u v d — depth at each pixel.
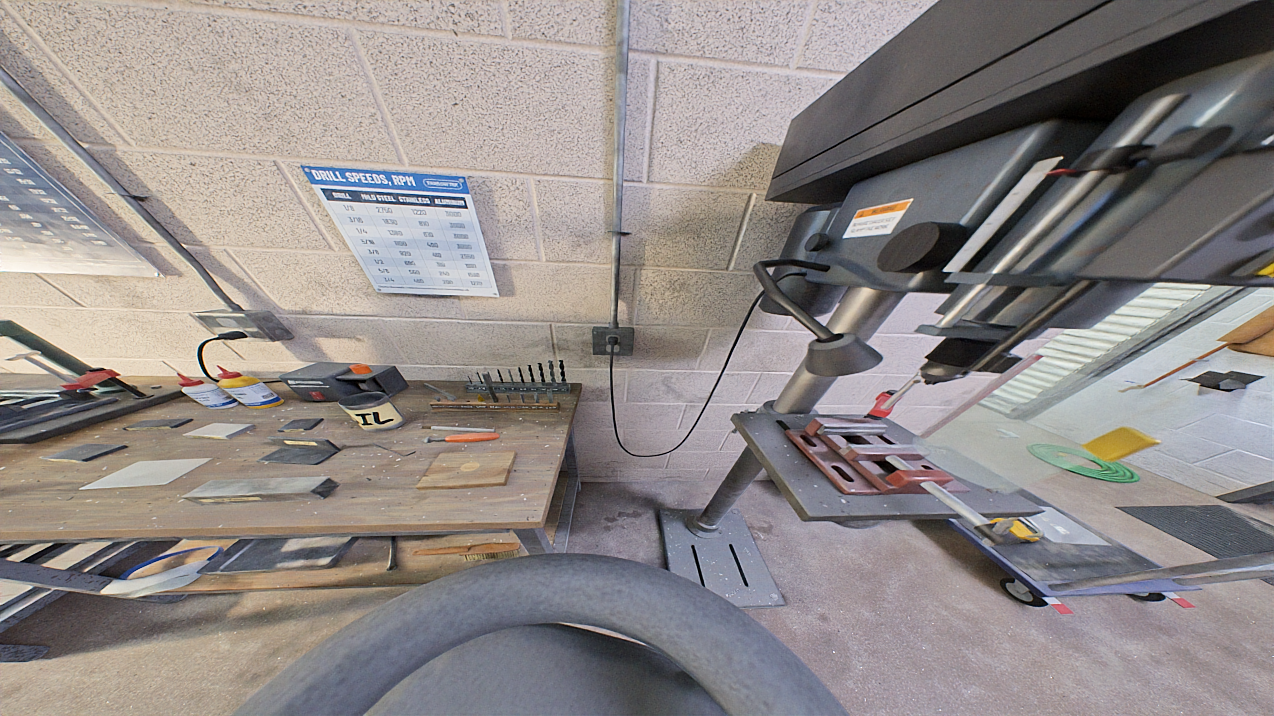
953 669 0.819
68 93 0.439
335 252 0.620
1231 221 0.160
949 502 0.329
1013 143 0.240
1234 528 1.348
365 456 0.549
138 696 0.700
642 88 0.460
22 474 0.470
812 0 0.406
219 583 0.791
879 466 0.437
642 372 0.912
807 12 0.412
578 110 0.475
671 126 0.494
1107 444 0.185
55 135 0.459
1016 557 1.012
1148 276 0.184
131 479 0.470
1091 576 0.959
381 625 0.349
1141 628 0.940
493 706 0.430
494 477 0.494
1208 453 1.574
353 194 0.536
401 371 0.867
